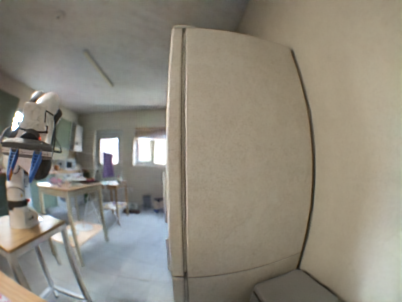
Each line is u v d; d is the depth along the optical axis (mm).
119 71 2230
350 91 335
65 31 1038
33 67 1376
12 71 1185
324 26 354
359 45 230
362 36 202
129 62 2025
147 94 3268
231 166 536
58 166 2647
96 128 4080
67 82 2176
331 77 419
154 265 1382
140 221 2823
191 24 1363
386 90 180
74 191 1245
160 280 1115
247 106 562
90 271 1008
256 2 833
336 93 411
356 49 249
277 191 539
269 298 332
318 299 229
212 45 582
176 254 491
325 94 477
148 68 2260
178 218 506
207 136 540
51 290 478
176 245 495
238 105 560
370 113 260
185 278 497
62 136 2968
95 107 3706
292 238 524
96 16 1007
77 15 893
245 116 558
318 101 530
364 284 146
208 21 1308
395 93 151
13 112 1358
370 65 215
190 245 498
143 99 3530
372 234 201
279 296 326
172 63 560
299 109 583
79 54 1546
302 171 555
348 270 236
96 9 914
